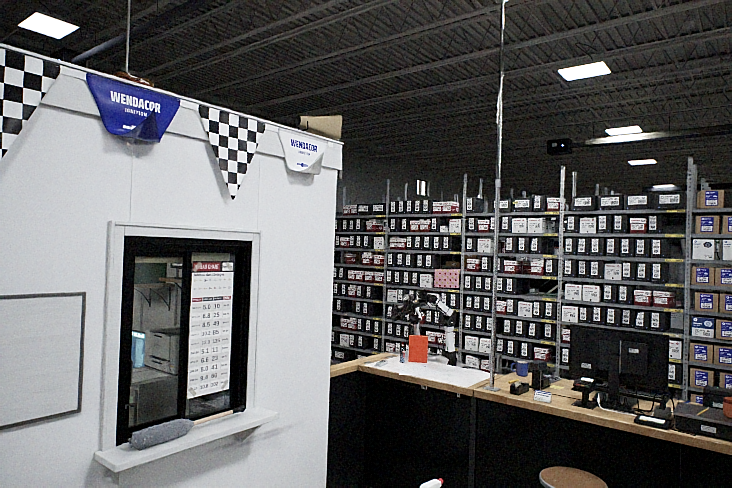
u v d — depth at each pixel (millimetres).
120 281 1948
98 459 1869
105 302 1918
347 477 3676
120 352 1960
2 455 1662
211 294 2337
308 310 2795
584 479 2607
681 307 4810
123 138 1962
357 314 7055
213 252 2333
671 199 4709
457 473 3276
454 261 8058
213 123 2255
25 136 1699
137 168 2008
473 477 3198
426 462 3422
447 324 3869
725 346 4463
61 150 1788
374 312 6975
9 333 1662
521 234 5610
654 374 2883
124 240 1965
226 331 2408
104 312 1916
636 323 4871
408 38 7748
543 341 5419
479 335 6054
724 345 4514
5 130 1628
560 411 2833
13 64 1647
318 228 2847
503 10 3216
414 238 6497
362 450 3755
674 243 6335
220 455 2346
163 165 2096
